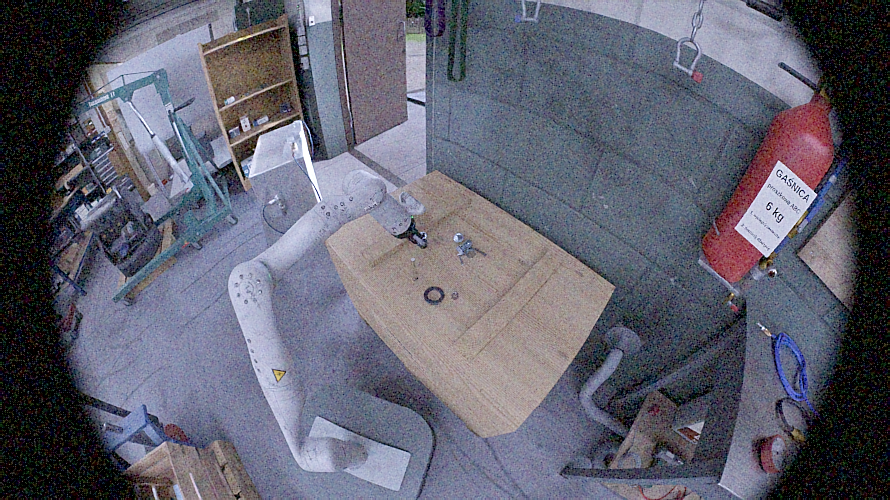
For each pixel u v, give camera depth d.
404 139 2.684
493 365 0.615
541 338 0.665
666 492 0.462
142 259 1.154
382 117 2.664
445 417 1.014
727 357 0.435
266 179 0.817
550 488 0.758
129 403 0.600
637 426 0.687
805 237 0.243
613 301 0.871
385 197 0.616
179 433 0.616
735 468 0.163
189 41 1.074
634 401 0.990
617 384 1.040
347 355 1.184
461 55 0.706
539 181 0.876
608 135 0.610
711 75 0.310
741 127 0.311
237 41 1.214
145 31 1.315
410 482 0.604
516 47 0.646
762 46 0.176
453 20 0.639
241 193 2.057
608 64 0.494
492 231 0.928
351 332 1.271
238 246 1.606
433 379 0.780
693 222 0.521
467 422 0.865
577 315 0.711
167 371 0.859
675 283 0.636
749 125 0.291
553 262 0.815
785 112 0.173
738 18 0.184
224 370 0.991
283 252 0.466
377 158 2.407
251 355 0.372
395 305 0.720
